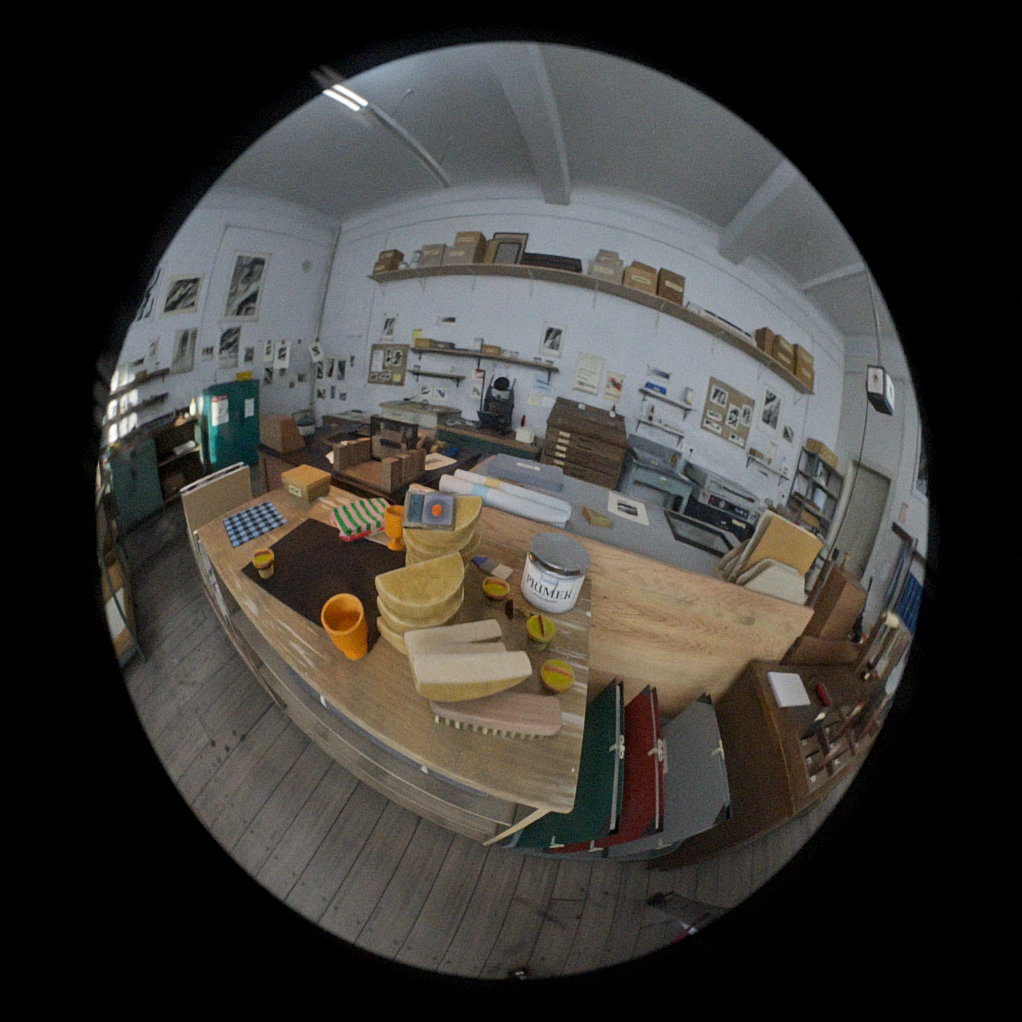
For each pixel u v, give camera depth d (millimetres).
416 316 3102
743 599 581
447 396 3364
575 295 2584
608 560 660
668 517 1138
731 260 1746
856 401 1253
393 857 433
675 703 762
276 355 2719
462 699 283
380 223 2661
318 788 551
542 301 2701
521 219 2357
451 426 2791
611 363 2745
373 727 257
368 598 444
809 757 182
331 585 440
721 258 1820
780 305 1691
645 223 1987
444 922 225
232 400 2066
